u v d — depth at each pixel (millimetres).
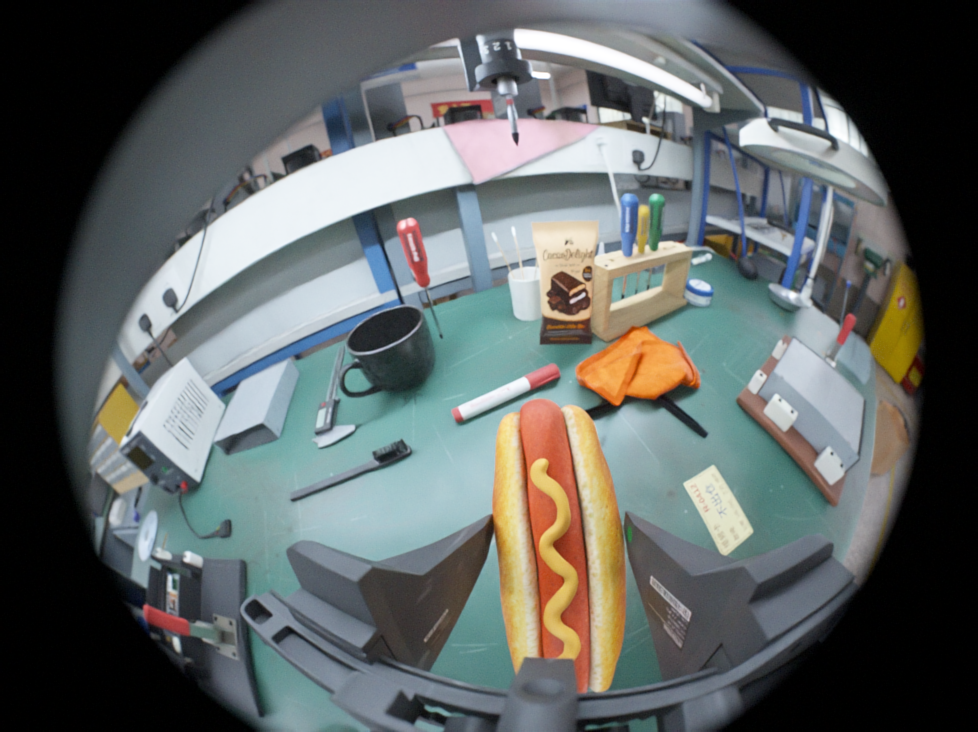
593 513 83
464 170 400
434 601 57
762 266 694
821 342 243
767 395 199
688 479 187
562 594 67
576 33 139
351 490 240
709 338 324
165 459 180
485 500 219
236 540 179
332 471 260
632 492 196
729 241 1326
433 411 313
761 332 308
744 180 611
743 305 376
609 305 332
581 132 391
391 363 294
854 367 167
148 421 163
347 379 392
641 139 436
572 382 312
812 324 285
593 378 291
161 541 132
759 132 95
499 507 100
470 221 489
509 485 98
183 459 218
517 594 75
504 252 659
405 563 61
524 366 349
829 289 1172
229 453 290
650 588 54
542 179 571
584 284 293
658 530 68
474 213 482
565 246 268
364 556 183
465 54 117
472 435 278
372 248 512
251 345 529
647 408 261
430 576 58
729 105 245
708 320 358
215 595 103
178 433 246
